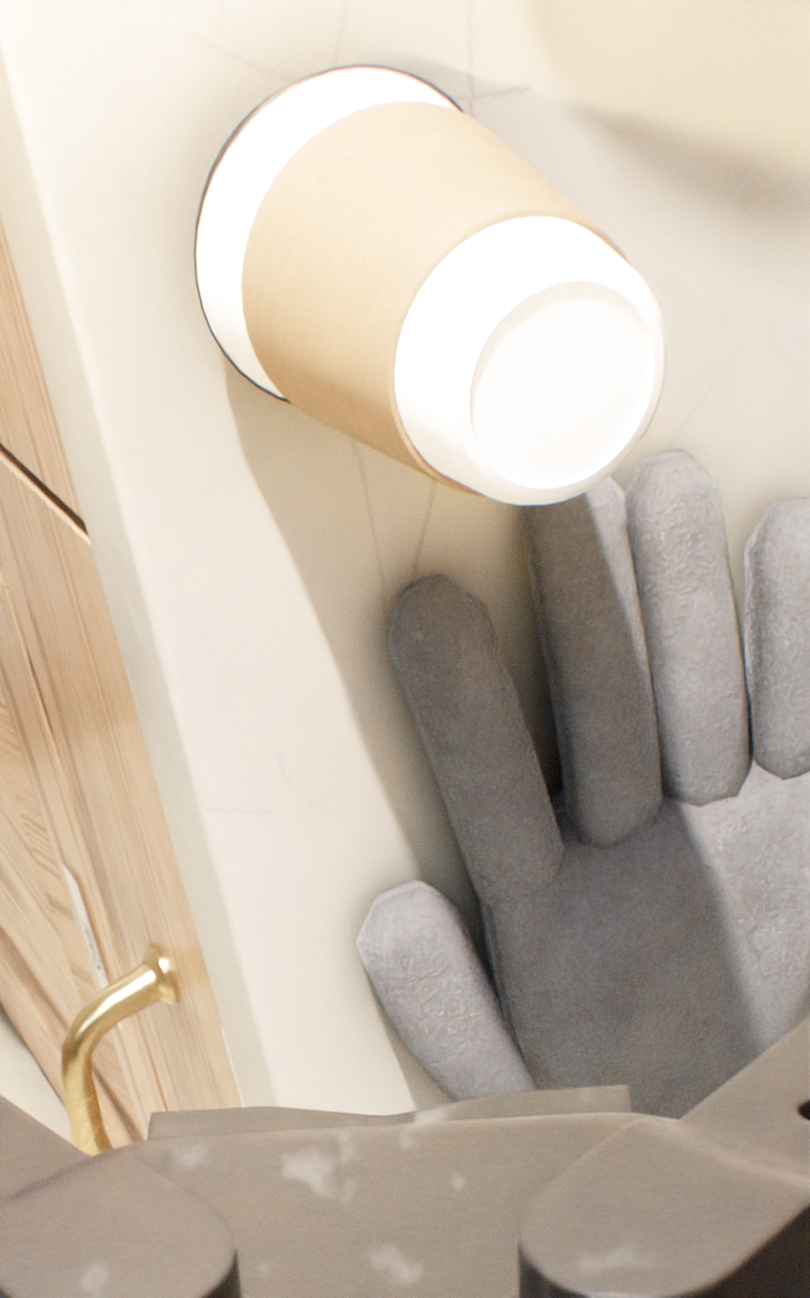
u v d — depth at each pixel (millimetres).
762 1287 110
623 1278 107
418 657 494
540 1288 108
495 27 442
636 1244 109
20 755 812
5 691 755
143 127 422
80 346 441
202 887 541
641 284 364
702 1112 124
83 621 594
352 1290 122
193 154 429
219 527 473
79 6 406
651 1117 135
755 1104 124
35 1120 129
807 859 562
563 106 456
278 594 487
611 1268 107
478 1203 128
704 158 476
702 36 462
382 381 375
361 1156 133
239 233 412
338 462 477
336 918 541
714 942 560
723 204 484
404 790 530
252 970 538
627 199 474
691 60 463
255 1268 124
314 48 428
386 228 375
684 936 552
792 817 556
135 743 596
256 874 524
